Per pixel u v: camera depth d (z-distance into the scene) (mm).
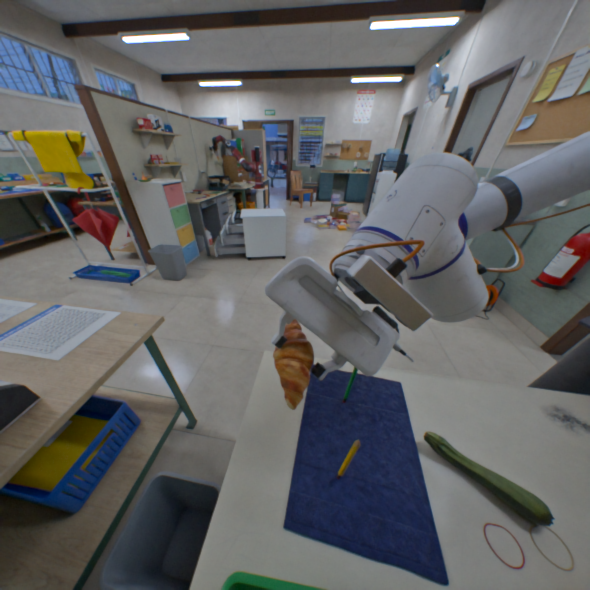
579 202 1484
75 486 711
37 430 422
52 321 692
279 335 273
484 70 2566
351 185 6334
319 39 3744
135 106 2211
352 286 311
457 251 273
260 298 2125
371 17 2867
